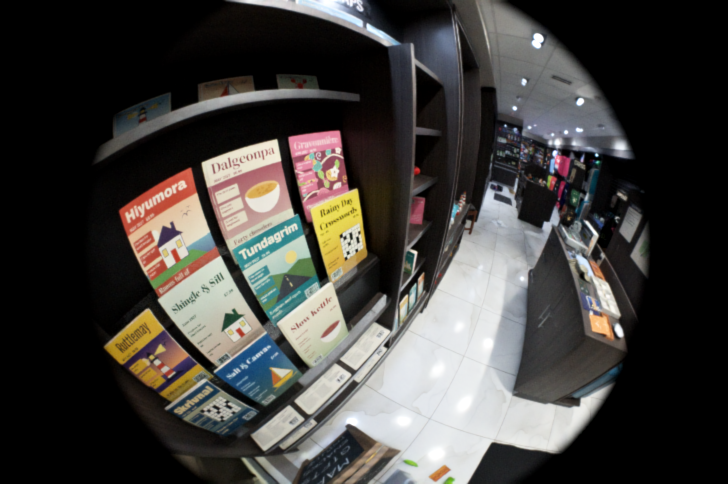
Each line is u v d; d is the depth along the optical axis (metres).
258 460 0.410
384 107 0.475
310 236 0.567
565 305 0.722
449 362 1.266
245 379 0.377
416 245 1.401
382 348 1.138
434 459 0.593
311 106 0.468
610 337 0.258
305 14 0.143
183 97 0.186
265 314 0.508
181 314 0.275
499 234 2.867
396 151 0.535
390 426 0.878
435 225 1.227
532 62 0.718
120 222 0.146
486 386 1.007
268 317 0.521
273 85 0.368
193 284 0.303
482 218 3.364
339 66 0.456
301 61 0.378
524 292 1.756
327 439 0.784
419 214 1.173
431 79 0.643
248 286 0.436
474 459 0.500
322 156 0.571
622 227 0.419
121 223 0.149
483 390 0.985
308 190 0.566
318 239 0.581
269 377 0.447
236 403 0.338
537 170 3.115
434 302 1.811
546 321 0.919
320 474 0.304
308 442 0.745
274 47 0.259
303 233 0.538
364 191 0.687
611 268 0.511
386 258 0.781
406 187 0.578
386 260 0.786
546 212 2.852
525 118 3.574
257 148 0.395
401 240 0.691
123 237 0.159
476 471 0.401
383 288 0.884
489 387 0.991
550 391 0.581
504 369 1.083
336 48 0.346
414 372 1.236
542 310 1.073
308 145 0.518
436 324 1.596
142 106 0.102
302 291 0.577
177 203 0.267
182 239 0.294
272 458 0.485
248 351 0.387
